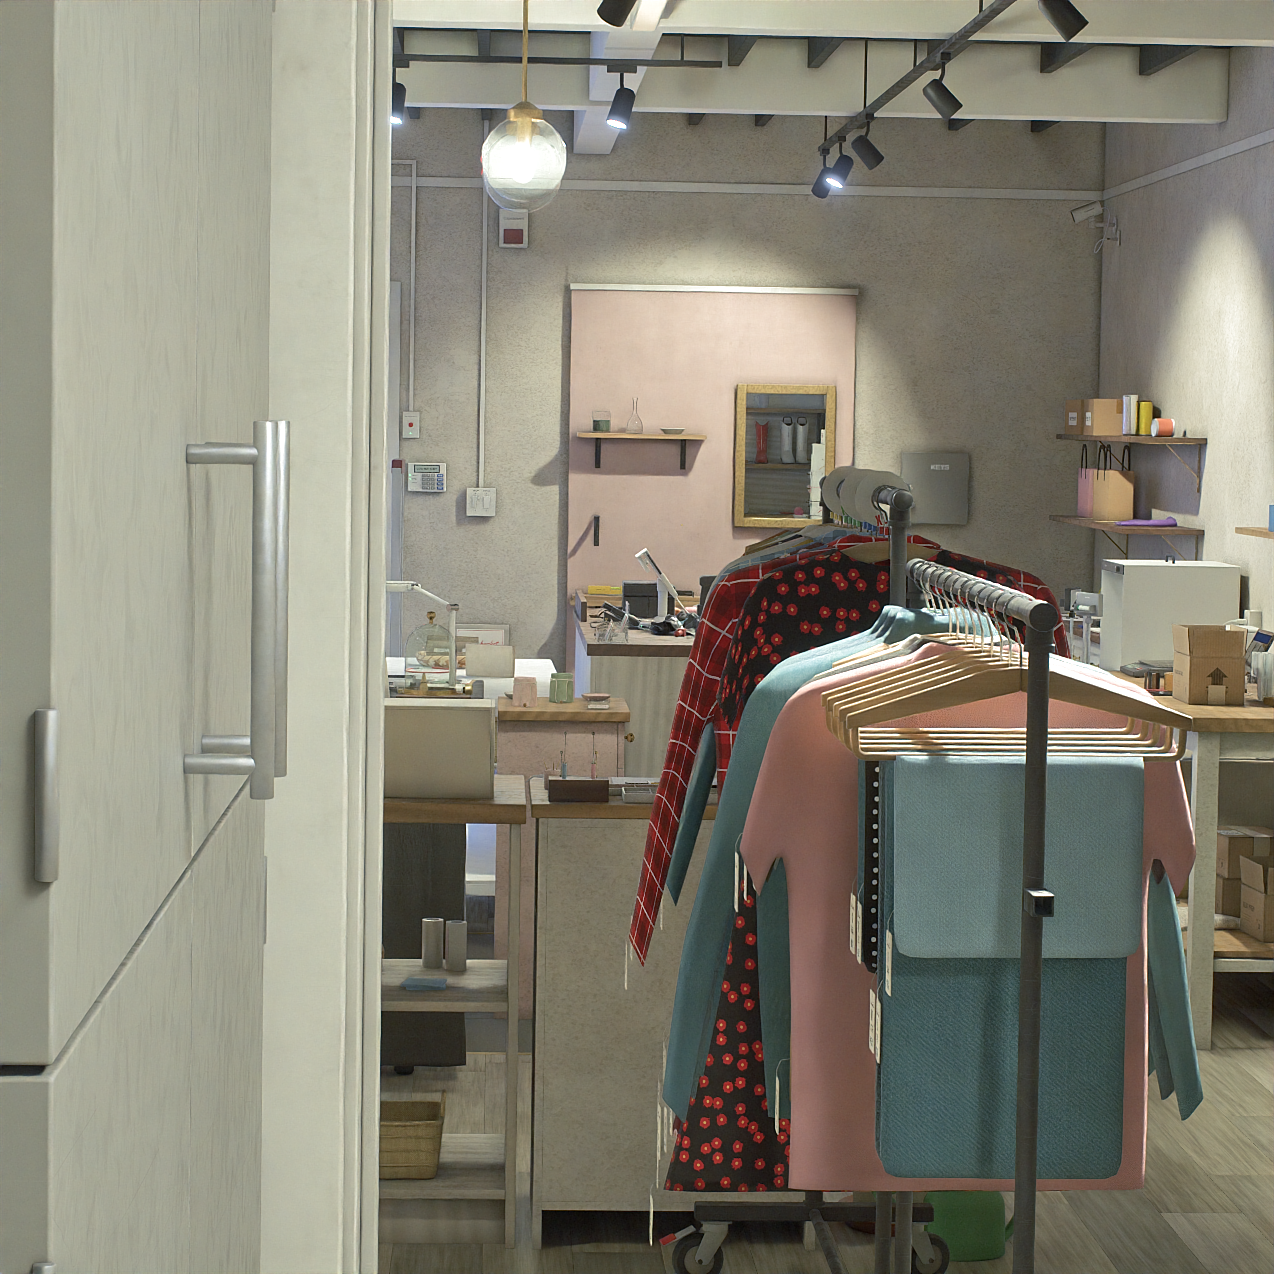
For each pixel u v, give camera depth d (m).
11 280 0.942
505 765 9.045
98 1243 1.078
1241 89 11.359
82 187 0.998
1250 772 10.443
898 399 13.942
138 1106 1.196
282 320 1.870
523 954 9.084
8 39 0.938
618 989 6.566
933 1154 4.068
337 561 1.881
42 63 0.938
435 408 13.857
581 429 13.846
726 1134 5.331
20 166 0.940
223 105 1.501
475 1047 8.684
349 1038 1.913
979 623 4.271
